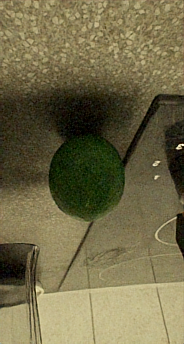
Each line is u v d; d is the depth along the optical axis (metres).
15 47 0.114
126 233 0.311
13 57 0.118
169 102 0.143
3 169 0.187
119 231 0.303
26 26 0.108
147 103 0.149
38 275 0.456
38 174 0.197
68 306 0.607
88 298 0.621
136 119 0.159
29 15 0.105
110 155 0.144
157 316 0.632
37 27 0.109
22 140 0.163
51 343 0.573
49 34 0.111
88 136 0.150
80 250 0.349
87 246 0.336
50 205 0.242
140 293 0.647
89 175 0.137
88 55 0.121
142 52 0.123
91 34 0.113
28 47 0.115
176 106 0.145
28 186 0.210
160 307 0.642
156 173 0.203
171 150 0.179
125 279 0.542
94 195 0.138
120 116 0.155
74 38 0.114
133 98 0.145
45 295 0.605
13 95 0.134
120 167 0.148
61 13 0.105
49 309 0.598
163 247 0.377
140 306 0.634
